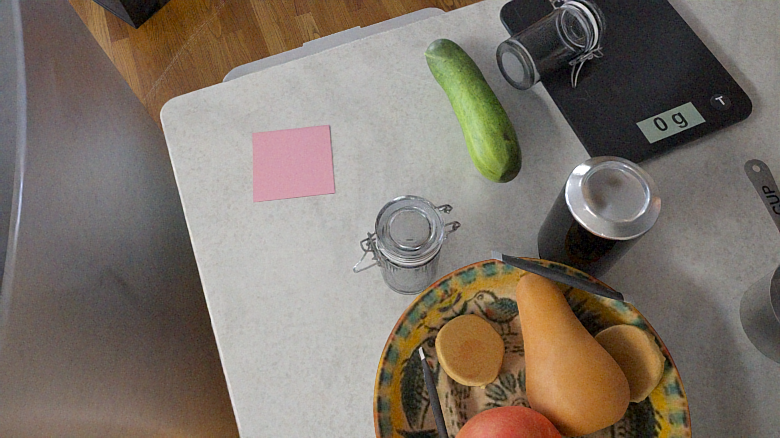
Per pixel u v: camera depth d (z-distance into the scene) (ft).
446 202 1.706
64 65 2.505
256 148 1.798
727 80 1.793
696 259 1.612
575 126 1.736
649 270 1.602
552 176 1.734
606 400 1.194
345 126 1.827
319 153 1.785
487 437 1.141
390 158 1.774
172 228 3.419
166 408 2.813
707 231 1.647
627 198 1.303
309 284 1.611
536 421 1.177
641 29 1.886
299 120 1.841
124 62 5.753
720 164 1.736
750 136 1.774
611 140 1.713
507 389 1.414
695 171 1.728
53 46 2.452
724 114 1.741
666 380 1.323
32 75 2.150
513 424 1.154
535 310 1.333
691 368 1.489
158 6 6.029
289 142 1.804
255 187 1.740
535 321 1.324
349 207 1.708
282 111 1.858
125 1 5.628
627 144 1.706
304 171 1.759
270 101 1.875
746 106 1.751
